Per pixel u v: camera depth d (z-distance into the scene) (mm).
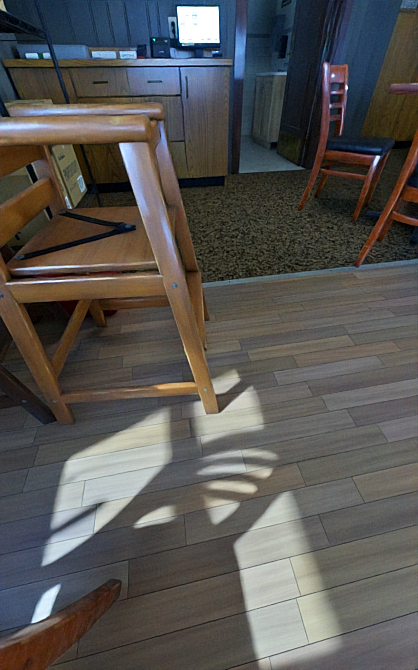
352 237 1749
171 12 2085
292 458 728
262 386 902
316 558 575
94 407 850
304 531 610
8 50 1898
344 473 699
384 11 2300
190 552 585
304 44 2756
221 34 2219
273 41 4083
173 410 839
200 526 619
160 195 411
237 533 609
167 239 456
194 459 729
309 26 2631
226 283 1360
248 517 631
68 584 550
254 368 959
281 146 3598
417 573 556
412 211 2082
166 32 2154
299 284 1353
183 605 526
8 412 841
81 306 886
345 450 743
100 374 947
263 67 4524
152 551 587
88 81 1925
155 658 478
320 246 1659
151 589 543
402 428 788
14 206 523
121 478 696
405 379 916
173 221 649
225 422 808
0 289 492
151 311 1205
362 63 2521
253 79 4610
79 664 474
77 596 537
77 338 1082
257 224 1926
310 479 689
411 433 776
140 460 729
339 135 1926
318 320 1147
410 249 1616
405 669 466
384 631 498
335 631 499
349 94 2675
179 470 709
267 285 1349
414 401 853
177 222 779
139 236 584
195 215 2071
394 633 496
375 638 492
